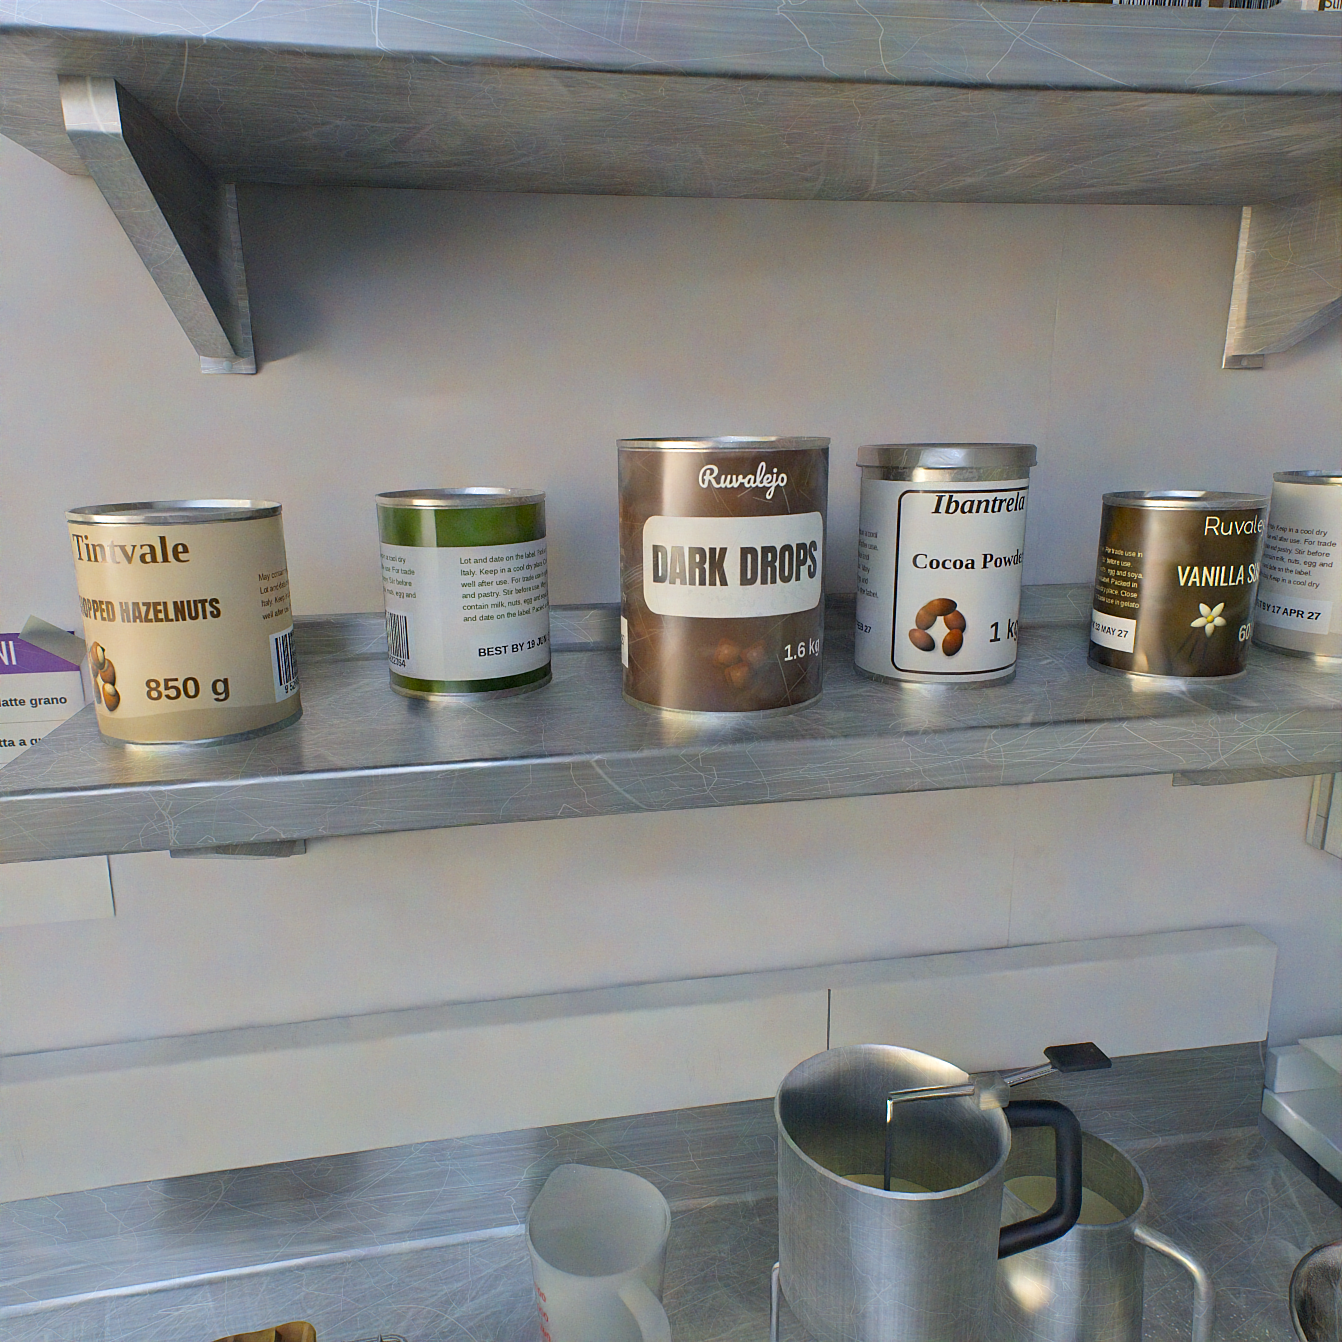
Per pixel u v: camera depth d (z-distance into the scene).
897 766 0.547
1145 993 0.879
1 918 0.739
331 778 0.495
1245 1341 0.750
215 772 0.494
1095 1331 0.687
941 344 0.763
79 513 0.543
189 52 0.425
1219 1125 0.953
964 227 0.746
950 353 0.766
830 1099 0.661
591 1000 0.812
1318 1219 0.859
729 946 0.850
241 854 0.598
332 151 0.578
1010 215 0.750
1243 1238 0.839
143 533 0.502
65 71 0.450
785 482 0.545
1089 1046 0.617
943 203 0.740
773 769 0.535
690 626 0.558
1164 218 0.771
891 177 0.653
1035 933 0.899
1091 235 0.764
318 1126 0.773
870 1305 0.558
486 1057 0.785
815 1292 0.578
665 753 0.523
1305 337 0.758
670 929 0.836
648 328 0.724
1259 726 0.580
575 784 0.517
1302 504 0.684
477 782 0.508
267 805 0.493
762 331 0.738
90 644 0.530
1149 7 0.481
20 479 0.677
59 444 0.677
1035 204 0.752
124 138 0.466
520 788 0.513
